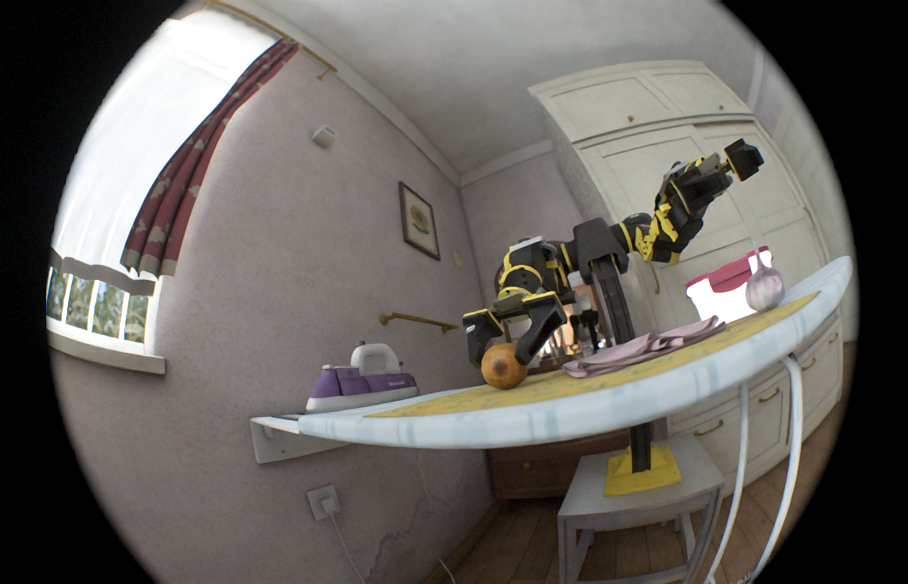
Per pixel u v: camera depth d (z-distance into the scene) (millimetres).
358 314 785
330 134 742
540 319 272
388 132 1286
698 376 89
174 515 124
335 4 482
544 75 1130
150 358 208
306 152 702
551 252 429
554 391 172
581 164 989
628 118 800
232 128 422
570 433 121
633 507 356
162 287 268
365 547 473
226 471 290
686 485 315
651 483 402
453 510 861
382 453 686
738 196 539
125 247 142
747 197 524
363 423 196
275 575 226
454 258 1611
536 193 1792
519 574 584
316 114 762
